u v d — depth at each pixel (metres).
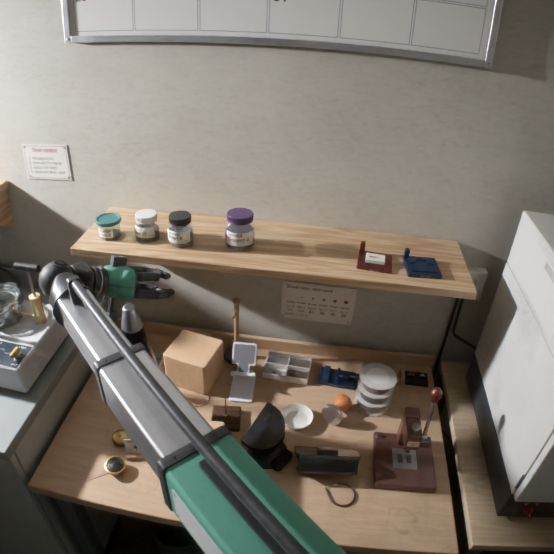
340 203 1.214
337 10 0.961
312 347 1.429
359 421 1.230
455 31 0.946
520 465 0.888
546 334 0.870
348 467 1.046
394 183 1.165
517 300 1.034
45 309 1.232
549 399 0.818
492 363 1.139
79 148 1.226
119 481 1.037
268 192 1.225
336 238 1.198
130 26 1.031
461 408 1.246
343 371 1.347
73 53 1.090
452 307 1.332
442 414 1.564
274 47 1.033
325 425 1.215
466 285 1.041
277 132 1.139
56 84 1.138
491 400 1.108
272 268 1.067
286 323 1.440
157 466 0.509
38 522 1.132
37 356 1.117
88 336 0.705
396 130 1.095
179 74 1.092
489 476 1.035
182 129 1.165
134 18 1.020
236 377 1.343
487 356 1.181
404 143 1.109
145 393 0.606
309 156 1.160
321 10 0.966
